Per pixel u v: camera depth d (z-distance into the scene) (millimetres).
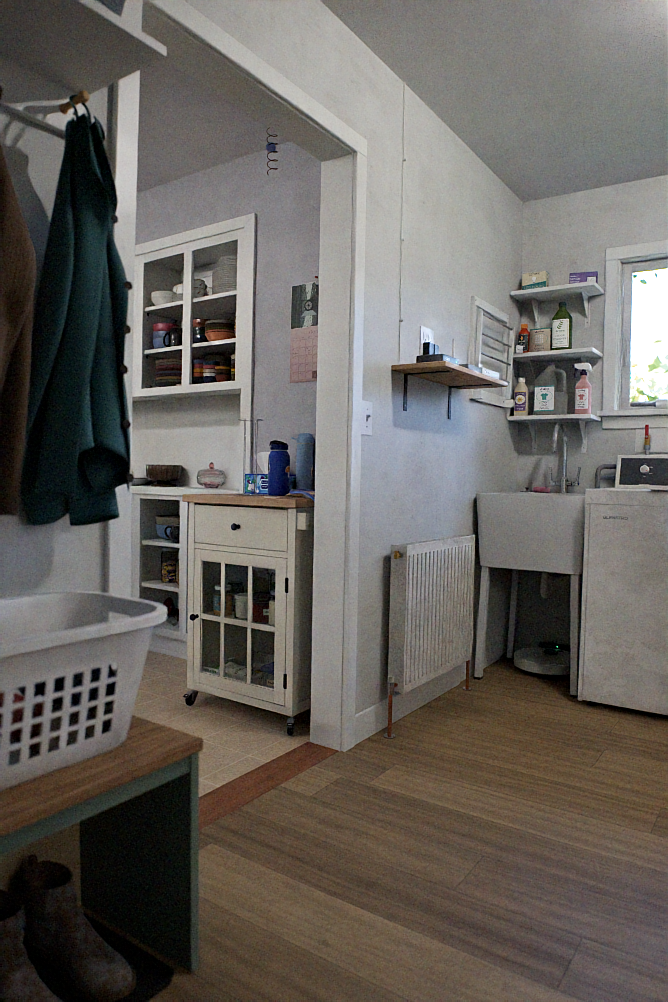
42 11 1114
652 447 3281
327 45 2116
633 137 2872
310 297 2951
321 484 2352
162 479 3715
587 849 1716
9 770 1010
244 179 3164
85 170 1279
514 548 3068
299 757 2264
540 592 3616
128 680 1175
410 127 2577
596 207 3408
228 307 3491
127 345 1514
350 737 2350
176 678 3121
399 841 1750
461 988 1228
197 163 3239
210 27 1675
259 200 3114
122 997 1162
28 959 1149
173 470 3730
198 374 3402
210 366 3337
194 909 1255
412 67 2424
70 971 1196
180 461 3866
